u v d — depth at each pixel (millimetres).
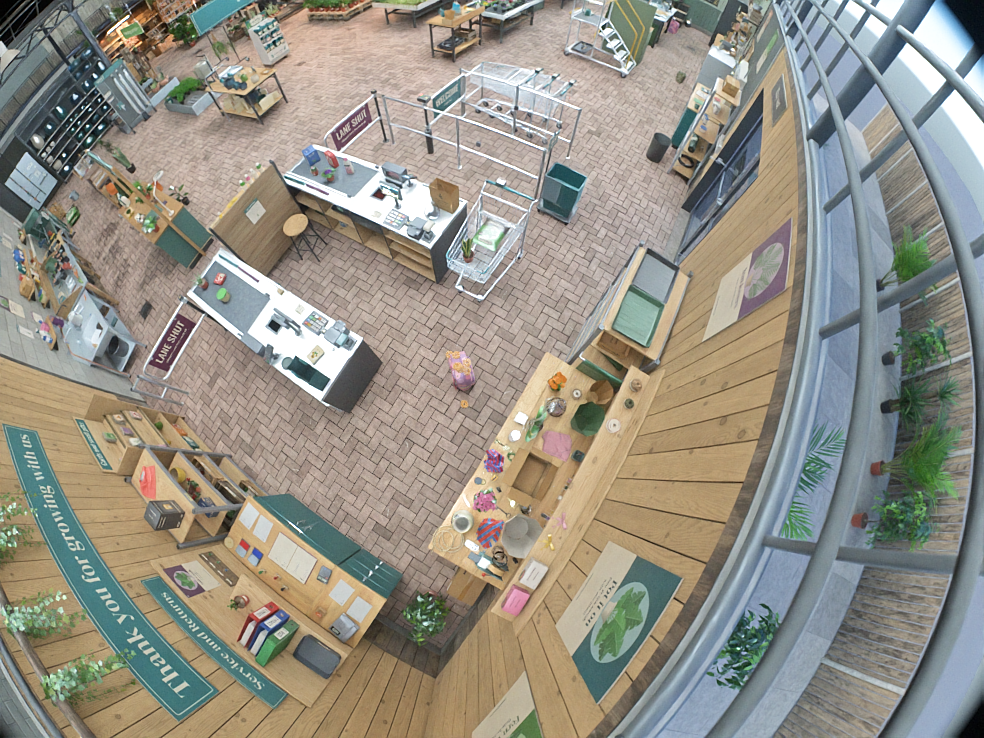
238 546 2651
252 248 3696
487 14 4947
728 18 5094
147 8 5672
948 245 2826
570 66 5488
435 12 6183
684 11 6180
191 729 826
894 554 330
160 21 6893
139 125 5597
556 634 1454
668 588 960
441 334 4106
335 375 3081
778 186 1497
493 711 1341
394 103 5104
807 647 3051
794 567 3406
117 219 4723
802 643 3082
